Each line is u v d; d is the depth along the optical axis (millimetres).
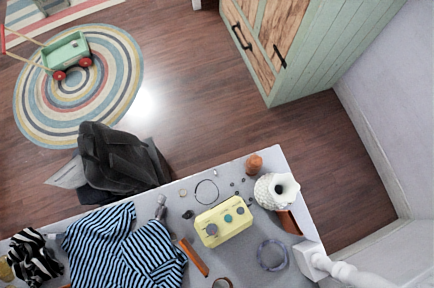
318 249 461
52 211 1451
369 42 1158
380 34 1114
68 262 535
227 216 469
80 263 529
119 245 541
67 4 1963
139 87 1701
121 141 802
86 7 1969
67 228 555
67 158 1556
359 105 1484
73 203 1466
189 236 554
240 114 1628
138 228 560
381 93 1263
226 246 546
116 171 735
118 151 797
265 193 518
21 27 1940
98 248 534
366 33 1052
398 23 984
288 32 1023
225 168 600
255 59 1529
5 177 1520
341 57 1230
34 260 489
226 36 1827
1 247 542
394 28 1017
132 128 1611
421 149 1104
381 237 1246
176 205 575
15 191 1490
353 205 1436
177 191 585
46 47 1684
